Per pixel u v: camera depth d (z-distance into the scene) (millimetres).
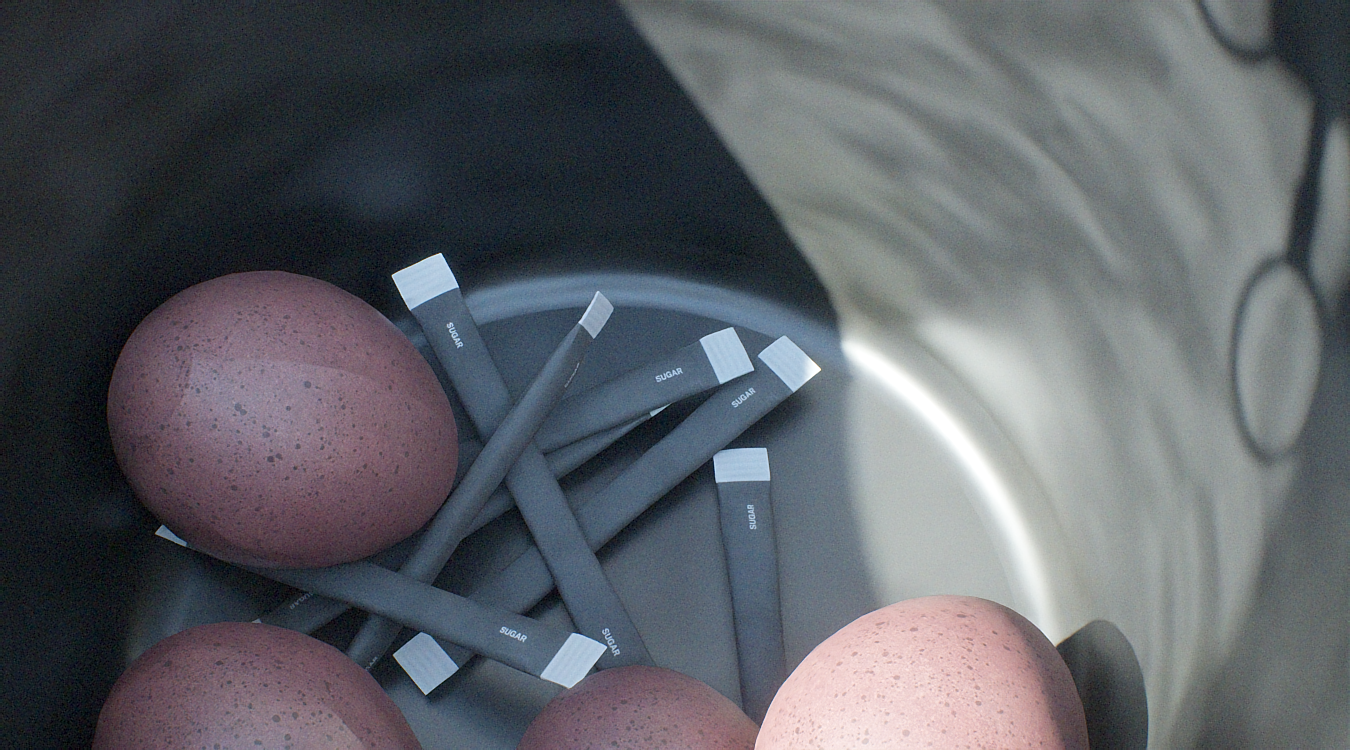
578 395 528
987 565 522
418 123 507
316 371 462
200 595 527
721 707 458
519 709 513
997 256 489
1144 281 445
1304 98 377
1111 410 473
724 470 528
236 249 507
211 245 501
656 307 552
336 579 497
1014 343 501
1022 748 418
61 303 472
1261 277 402
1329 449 376
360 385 467
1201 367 430
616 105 509
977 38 450
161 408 459
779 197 522
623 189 533
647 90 504
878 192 504
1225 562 421
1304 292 387
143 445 463
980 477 530
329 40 478
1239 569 413
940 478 531
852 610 519
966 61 457
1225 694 404
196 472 460
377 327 480
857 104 486
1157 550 460
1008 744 416
